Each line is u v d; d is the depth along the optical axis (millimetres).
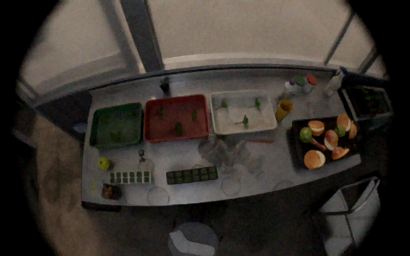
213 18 754
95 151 920
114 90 1068
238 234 1498
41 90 927
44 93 971
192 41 889
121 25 701
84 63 863
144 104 1033
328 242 1195
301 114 986
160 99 972
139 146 929
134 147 927
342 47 866
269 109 960
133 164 890
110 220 1546
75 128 1502
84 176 858
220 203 1633
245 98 1029
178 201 814
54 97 989
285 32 830
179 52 956
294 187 1655
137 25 682
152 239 1484
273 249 1400
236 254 1409
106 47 806
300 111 994
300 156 830
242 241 1465
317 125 842
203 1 653
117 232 1495
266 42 915
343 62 1016
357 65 1017
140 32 726
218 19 761
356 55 907
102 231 1486
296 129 896
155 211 1606
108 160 854
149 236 1497
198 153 909
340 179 1636
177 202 812
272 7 676
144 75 1021
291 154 890
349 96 1064
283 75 1102
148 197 822
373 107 985
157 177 862
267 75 1100
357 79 1162
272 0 634
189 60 1028
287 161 876
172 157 903
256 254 1394
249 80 1087
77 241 1392
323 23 713
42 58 675
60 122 1372
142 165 887
